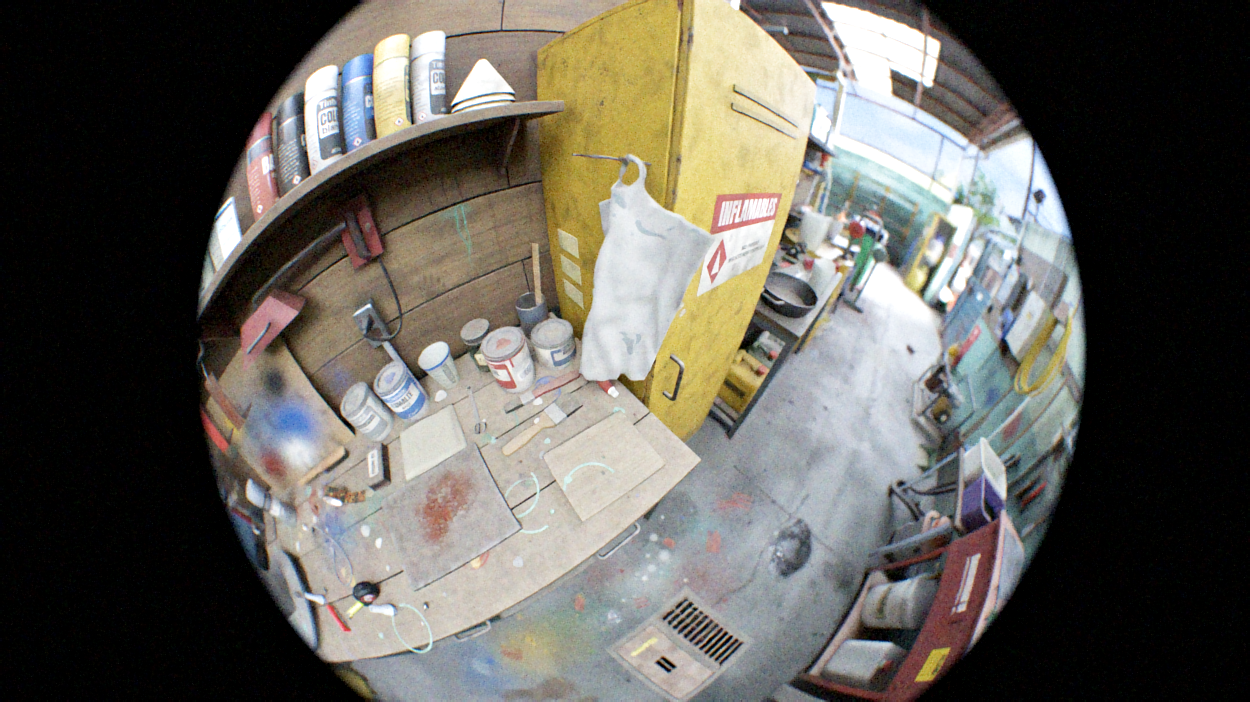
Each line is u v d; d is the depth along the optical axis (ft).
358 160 0.493
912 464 3.997
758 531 3.526
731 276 1.839
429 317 1.763
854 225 4.255
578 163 1.359
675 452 1.709
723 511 3.817
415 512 1.129
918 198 10.764
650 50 0.629
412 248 1.376
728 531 3.563
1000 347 2.445
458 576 0.949
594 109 1.028
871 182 13.518
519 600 0.941
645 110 0.847
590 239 1.665
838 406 5.377
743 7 5.588
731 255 1.651
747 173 1.228
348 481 1.098
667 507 3.875
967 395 3.739
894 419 5.013
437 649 1.382
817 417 5.165
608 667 1.893
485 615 0.816
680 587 2.921
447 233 1.525
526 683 1.430
